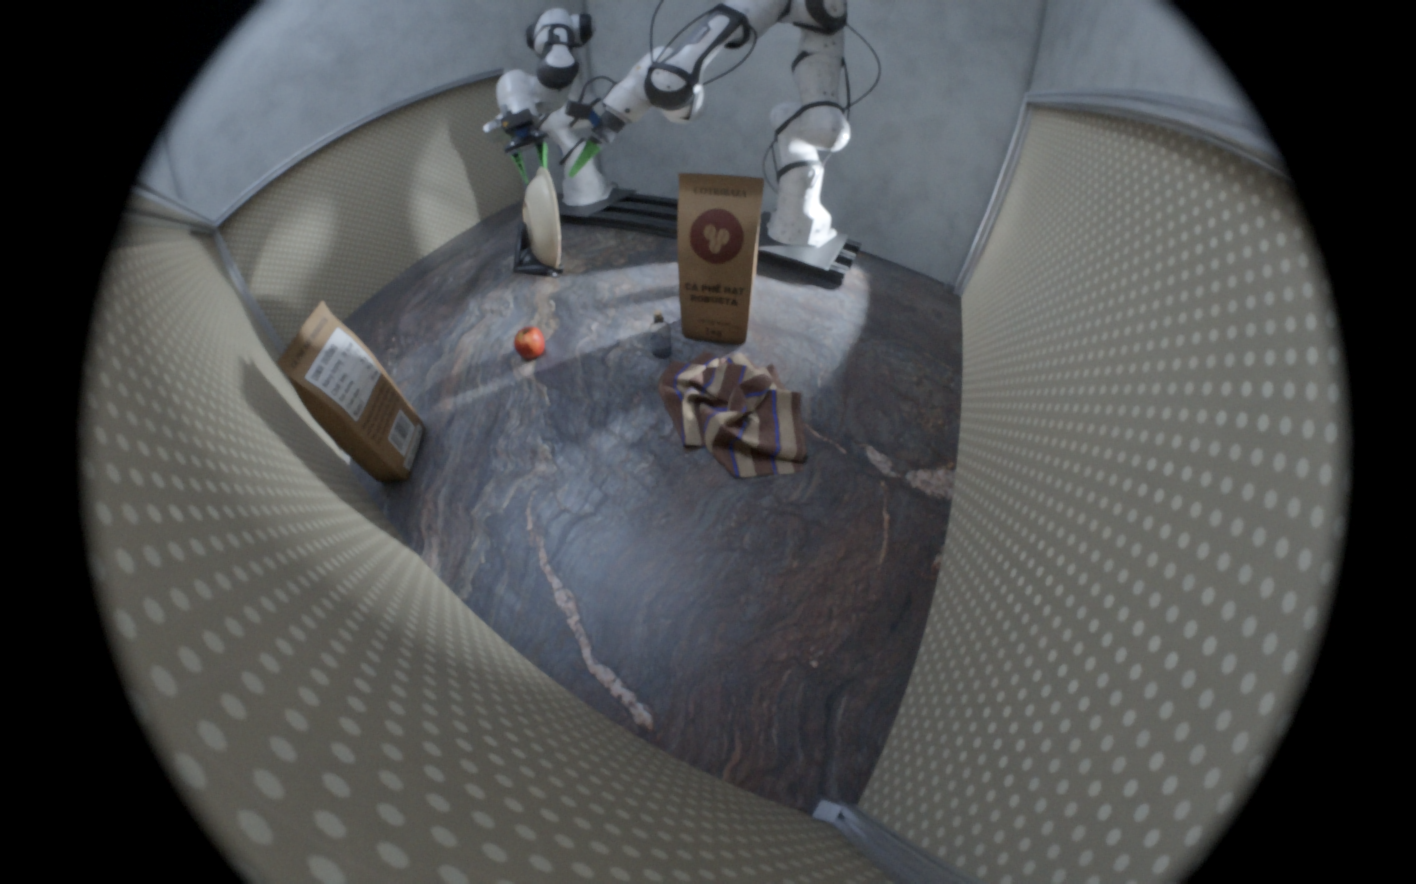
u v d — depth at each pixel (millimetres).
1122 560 158
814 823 275
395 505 524
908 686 395
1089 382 261
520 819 100
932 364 747
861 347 764
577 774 183
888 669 413
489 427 624
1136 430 177
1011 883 72
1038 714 168
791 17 443
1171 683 70
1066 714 141
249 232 393
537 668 404
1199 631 66
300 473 253
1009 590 295
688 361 721
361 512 383
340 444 435
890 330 807
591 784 179
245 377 229
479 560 484
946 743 252
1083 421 260
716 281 633
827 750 358
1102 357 242
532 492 553
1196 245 92
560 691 369
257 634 61
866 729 370
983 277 748
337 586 165
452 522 515
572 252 1004
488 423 629
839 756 352
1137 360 185
